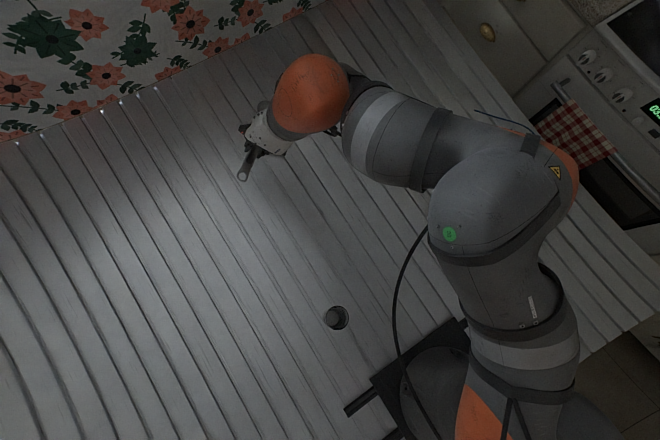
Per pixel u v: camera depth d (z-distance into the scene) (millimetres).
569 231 1163
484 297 476
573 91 1451
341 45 1247
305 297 1055
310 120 683
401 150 545
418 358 990
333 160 1149
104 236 1034
